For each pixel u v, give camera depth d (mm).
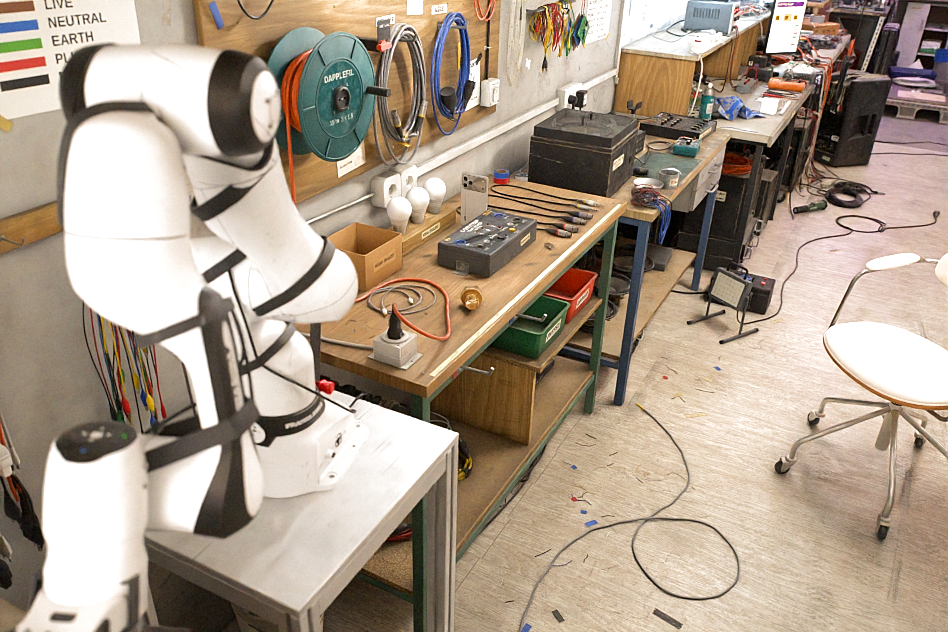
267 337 1107
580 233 2355
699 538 2440
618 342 3082
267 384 1101
